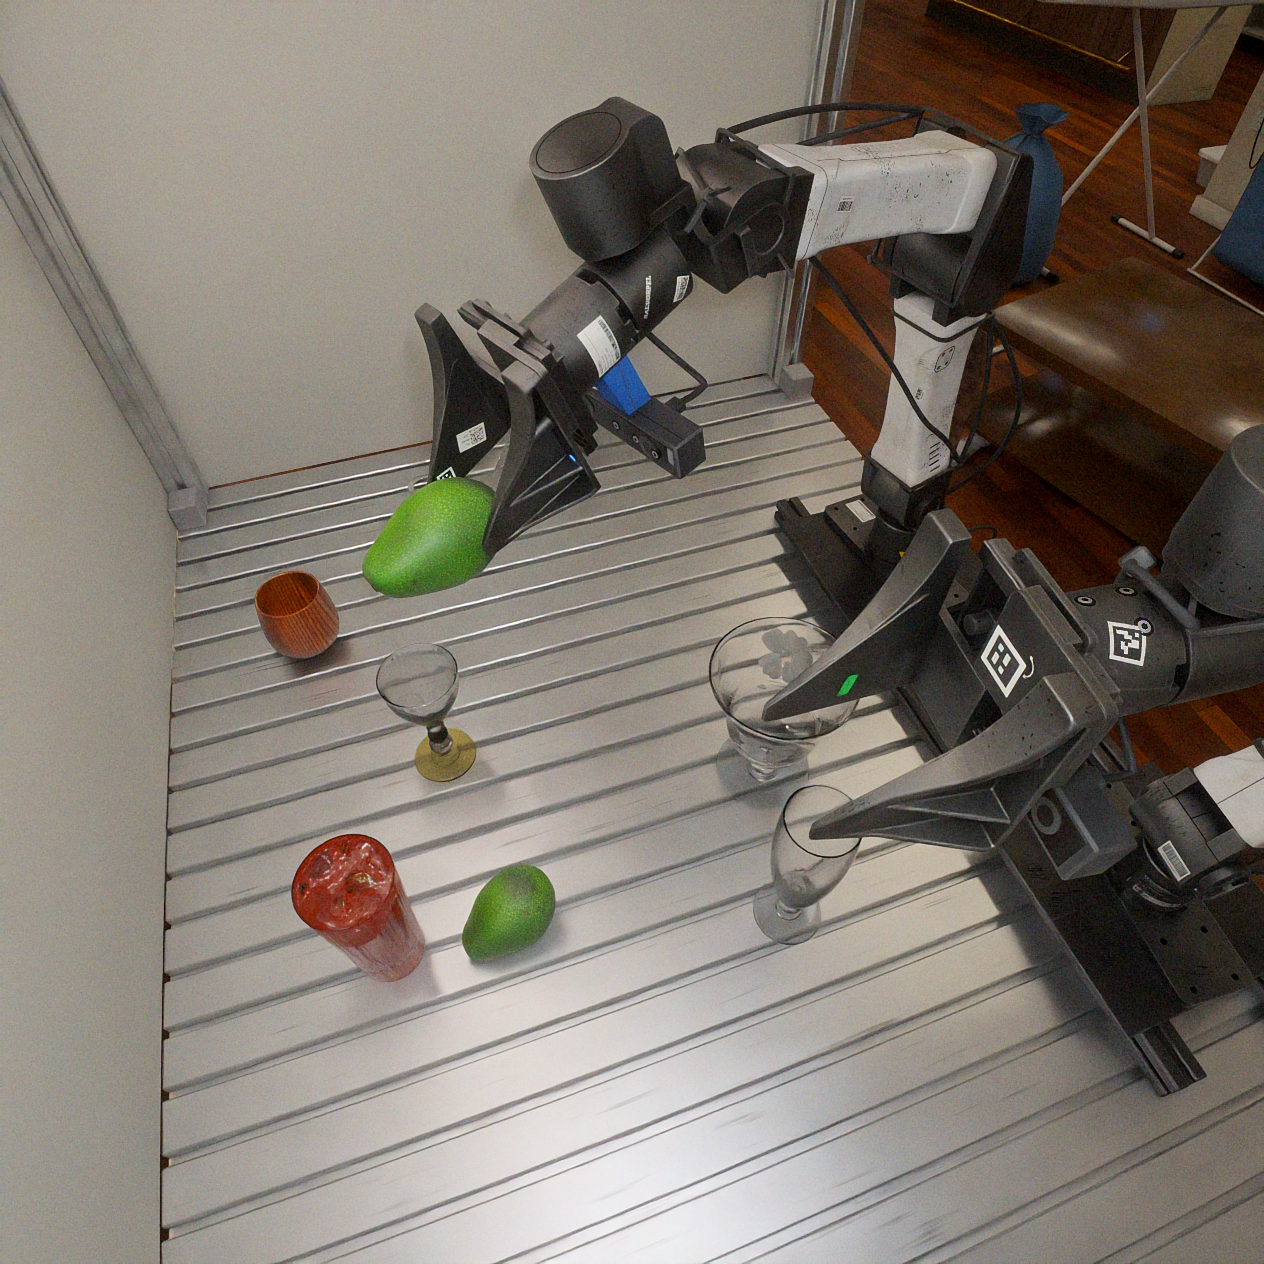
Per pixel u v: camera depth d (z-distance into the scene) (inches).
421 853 29.43
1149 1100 24.02
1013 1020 25.59
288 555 39.43
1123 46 165.23
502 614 36.91
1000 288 24.76
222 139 31.59
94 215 31.98
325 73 31.14
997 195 21.94
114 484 33.69
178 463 39.53
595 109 16.56
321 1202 22.45
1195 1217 22.42
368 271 37.36
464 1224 22.15
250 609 37.14
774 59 36.27
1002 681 12.47
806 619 36.68
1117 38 165.93
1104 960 25.40
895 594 13.50
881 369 99.68
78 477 30.22
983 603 13.95
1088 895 26.80
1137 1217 22.09
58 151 30.01
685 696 33.93
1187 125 159.87
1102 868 14.79
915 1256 21.62
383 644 35.77
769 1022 25.62
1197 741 64.50
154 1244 21.46
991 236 22.80
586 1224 22.16
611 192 16.15
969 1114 23.87
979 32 199.59
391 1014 25.81
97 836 24.73
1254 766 21.50
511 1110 24.42
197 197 32.78
